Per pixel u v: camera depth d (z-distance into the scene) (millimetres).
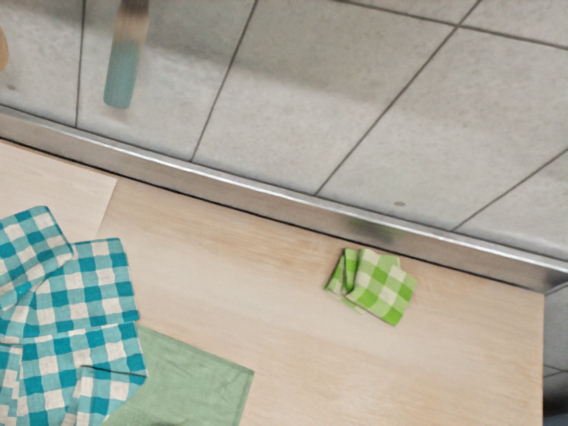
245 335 825
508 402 801
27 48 788
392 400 795
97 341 808
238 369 802
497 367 820
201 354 809
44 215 889
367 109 701
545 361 1078
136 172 911
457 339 835
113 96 719
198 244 883
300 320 837
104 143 879
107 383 769
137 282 852
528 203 759
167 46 709
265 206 884
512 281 869
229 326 829
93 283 841
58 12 719
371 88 674
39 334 798
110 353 801
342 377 805
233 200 895
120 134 878
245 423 773
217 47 687
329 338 828
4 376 781
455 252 848
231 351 814
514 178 730
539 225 787
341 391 797
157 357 804
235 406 781
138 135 866
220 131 805
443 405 795
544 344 1031
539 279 847
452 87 645
